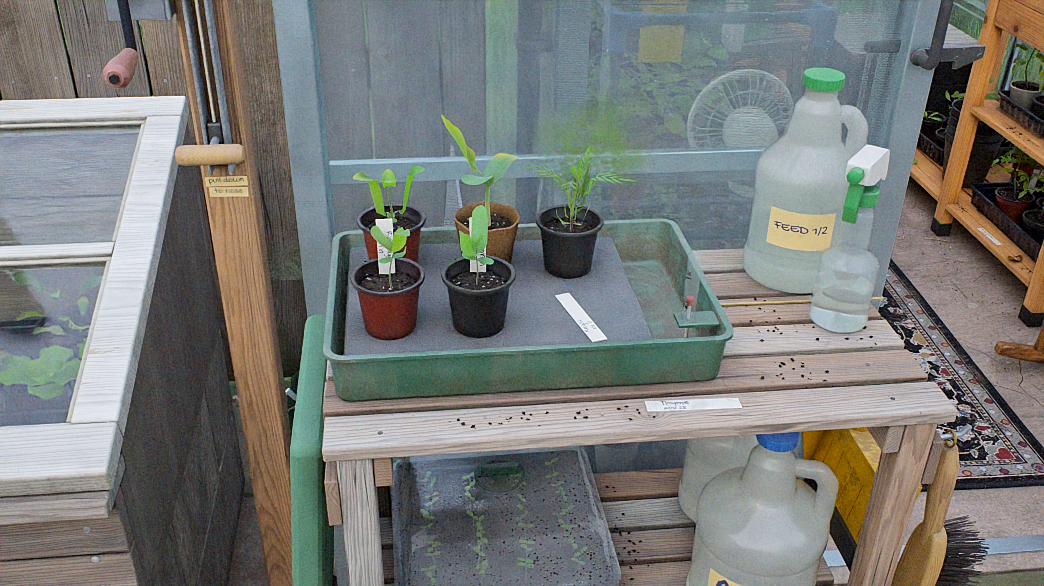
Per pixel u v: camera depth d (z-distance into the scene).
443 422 1.034
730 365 1.127
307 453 1.058
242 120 1.255
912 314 2.683
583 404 1.063
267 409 1.481
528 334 1.085
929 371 2.466
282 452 1.524
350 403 1.059
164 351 1.459
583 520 1.398
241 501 2.037
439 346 1.063
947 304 2.739
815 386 1.105
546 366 1.060
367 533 1.063
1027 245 2.746
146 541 1.317
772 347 1.159
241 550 1.938
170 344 1.496
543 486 1.451
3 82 1.929
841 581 1.891
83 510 1.158
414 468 1.471
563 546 1.354
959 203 3.028
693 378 1.093
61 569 1.246
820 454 1.520
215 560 1.758
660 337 1.166
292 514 1.106
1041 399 2.383
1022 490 2.112
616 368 1.072
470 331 1.071
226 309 1.387
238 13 1.912
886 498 1.125
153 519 1.356
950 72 3.522
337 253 1.206
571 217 1.160
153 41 1.921
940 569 1.216
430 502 1.397
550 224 1.189
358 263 1.211
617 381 1.083
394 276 1.082
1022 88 2.770
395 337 1.069
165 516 1.420
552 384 1.075
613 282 1.181
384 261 1.027
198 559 1.627
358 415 1.042
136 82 1.958
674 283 1.263
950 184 2.995
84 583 1.262
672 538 1.425
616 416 1.046
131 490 1.260
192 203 1.695
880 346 1.167
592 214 1.194
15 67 1.917
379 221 1.055
